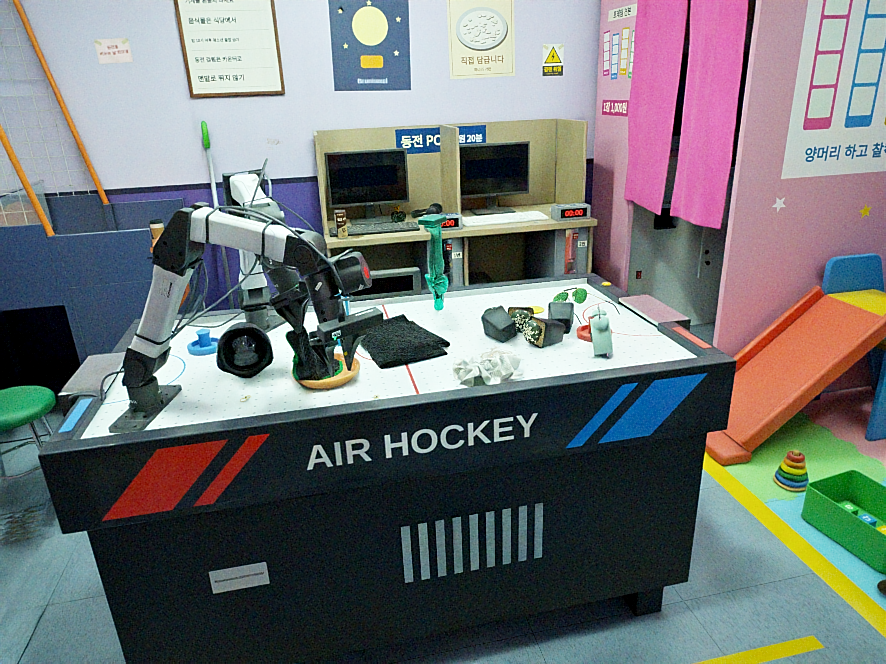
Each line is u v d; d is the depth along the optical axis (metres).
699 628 1.686
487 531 1.472
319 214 3.410
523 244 3.698
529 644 1.658
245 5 2.992
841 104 2.410
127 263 2.521
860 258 2.596
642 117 3.043
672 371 1.393
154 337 1.256
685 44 3.161
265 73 3.111
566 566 1.567
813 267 2.646
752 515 2.111
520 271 3.753
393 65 3.233
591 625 1.708
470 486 1.419
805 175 2.483
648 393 1.399
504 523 1.475
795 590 1.798
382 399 1.305
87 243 2.464
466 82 3.340
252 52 3.067
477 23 3.250
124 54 2.961
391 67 3.234
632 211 3.306
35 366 3.361
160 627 1.370
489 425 1.338
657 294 3.631
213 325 1.827
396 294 1.946
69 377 3.370
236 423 1.232
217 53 3.036
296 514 1.346
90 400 1.346
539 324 1.590
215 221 1.160
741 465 2.367
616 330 1.676
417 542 1.441
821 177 2.503
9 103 2.930
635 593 1.710
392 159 3.229
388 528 1.410
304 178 3.326
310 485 1.294
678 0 2.668
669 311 1.735
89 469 1.179
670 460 1.521
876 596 1.754
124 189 3.157
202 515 1.298
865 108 2.438
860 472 2.081
